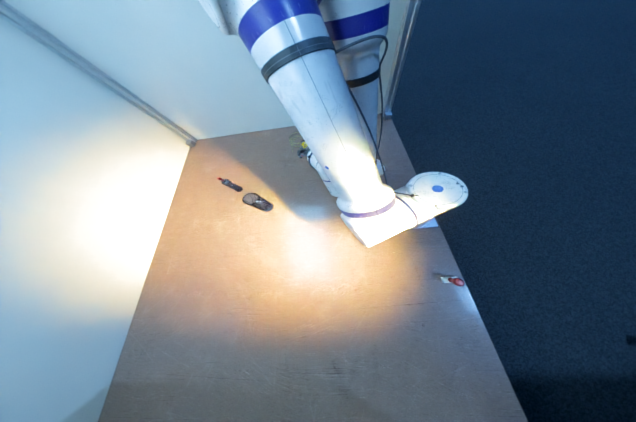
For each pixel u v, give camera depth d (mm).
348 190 382
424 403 485
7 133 490
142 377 590
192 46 645
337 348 563
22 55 540
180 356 604
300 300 638
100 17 553
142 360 613
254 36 212
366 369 532
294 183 881
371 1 236
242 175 947
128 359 619
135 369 603
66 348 520
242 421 513
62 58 624
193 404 543
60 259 539
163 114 924
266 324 617
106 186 677
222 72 742
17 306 458
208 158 1040
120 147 745
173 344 623
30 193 509
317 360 555
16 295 460
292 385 535
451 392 489
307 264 693
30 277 484
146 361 610
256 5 189
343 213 460
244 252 747
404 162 858
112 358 608
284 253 725
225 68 728
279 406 518
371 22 255
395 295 610
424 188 469
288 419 503
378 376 521
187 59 685
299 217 791
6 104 497
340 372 536
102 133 695
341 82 257
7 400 424
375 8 244
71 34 587
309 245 727
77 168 610
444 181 472
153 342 634
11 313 449
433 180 477
